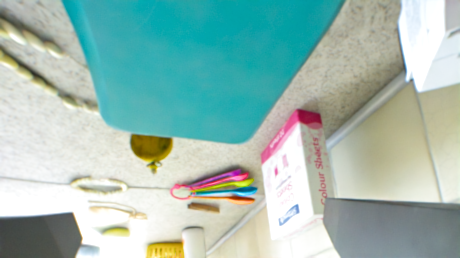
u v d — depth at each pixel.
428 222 0.063
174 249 0.890
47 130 0.327
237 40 0.163
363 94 0.341
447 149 0.281
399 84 0.314
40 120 0.314
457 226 0.057
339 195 0.422
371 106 0.349
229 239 0.856
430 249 0.064
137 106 0.202
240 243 0.780
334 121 0.387
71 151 0.364
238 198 0.588
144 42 0.158
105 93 0.188
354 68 0.298
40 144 0.349
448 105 0.276
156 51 0.163
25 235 0.074
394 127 0.333
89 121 0.317
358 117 0.369
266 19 0.154
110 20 0.150
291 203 0.370
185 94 0.198
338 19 0.242
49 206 0.507
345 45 0.267
